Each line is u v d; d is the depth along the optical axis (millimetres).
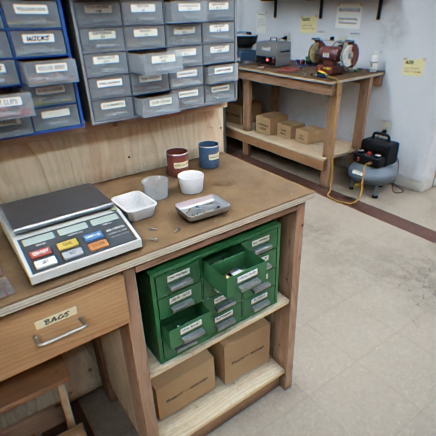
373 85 3478
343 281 2354
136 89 1193
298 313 2119
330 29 3660
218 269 1182
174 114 1371
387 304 2174
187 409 1501
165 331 1149
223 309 1277
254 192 1281
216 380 1611
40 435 1557
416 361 1834
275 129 4046
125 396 1437
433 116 3149
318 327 2028
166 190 1307
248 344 1576
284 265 1446
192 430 1429
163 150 1477
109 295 974
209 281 1170
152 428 1282
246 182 1354
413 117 3278
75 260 902
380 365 1816
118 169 1401
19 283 883
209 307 1261
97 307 966
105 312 986
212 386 1572
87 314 957
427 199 3286
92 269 924
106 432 1557
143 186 1338
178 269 1125
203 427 1507
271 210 1193
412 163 3399
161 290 1117
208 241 1121
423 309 2135
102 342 1493
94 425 1584
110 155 1365
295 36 4001
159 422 1457
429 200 3269
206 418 1468
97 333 995
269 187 1314
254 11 4350
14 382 1221
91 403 1670
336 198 3336
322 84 3128
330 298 2222
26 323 874
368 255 2588
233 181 1364
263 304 1398
